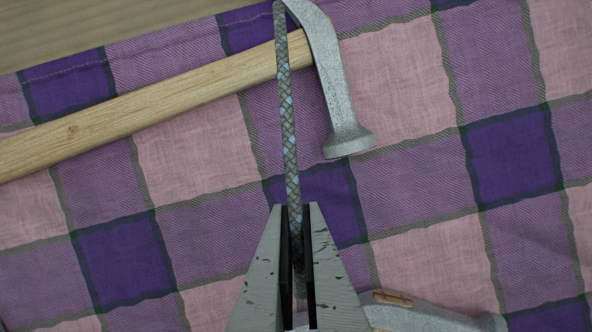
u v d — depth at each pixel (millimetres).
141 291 273
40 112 262
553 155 265
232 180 266
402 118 263
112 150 264
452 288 273
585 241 271
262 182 266
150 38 258
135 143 264
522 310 275
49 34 258
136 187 266
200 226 269
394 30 257
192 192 267
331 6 256
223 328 276
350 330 84
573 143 264
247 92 261
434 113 262
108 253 271
